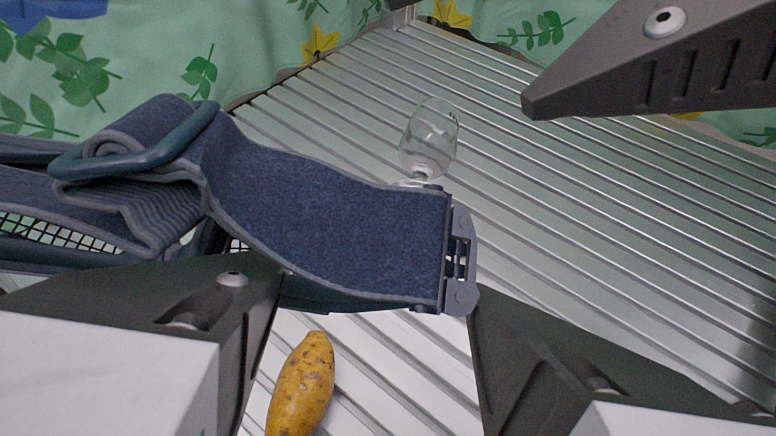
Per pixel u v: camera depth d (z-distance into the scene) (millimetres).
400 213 88
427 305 85
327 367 366
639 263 496
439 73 746
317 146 623
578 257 498
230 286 77
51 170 63
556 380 69
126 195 73
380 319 439
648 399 65
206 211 75
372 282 85
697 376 413
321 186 90
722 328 456
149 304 62
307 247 86
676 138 646
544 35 728
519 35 773
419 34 820
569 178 585
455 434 373
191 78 578
